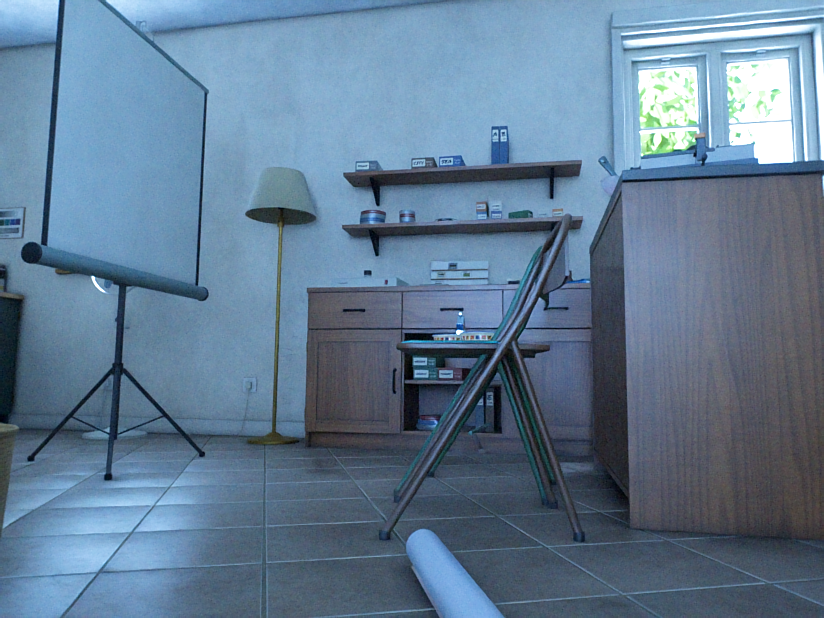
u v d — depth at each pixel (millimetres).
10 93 4270
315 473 2347
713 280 1574
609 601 1052
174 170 2874
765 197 1570
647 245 1614
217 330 3785
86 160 2309
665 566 1249
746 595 1089
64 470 2351
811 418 1498
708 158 1781
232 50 3967
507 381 1893
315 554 1305
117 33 2488
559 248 1488
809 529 1474
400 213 3481
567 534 1491
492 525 1572
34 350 4021
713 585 1139
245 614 978
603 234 2122
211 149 3922
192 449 3021
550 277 1779
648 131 3566
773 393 1520
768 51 3466
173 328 3844
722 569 1234
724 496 1517
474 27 3667
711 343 1559
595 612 1003
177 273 2891
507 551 1343
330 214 3720
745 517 1504
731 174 1578
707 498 1524
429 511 1723
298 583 1125
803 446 1495
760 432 1517
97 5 2375
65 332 3990
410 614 986
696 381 1557
